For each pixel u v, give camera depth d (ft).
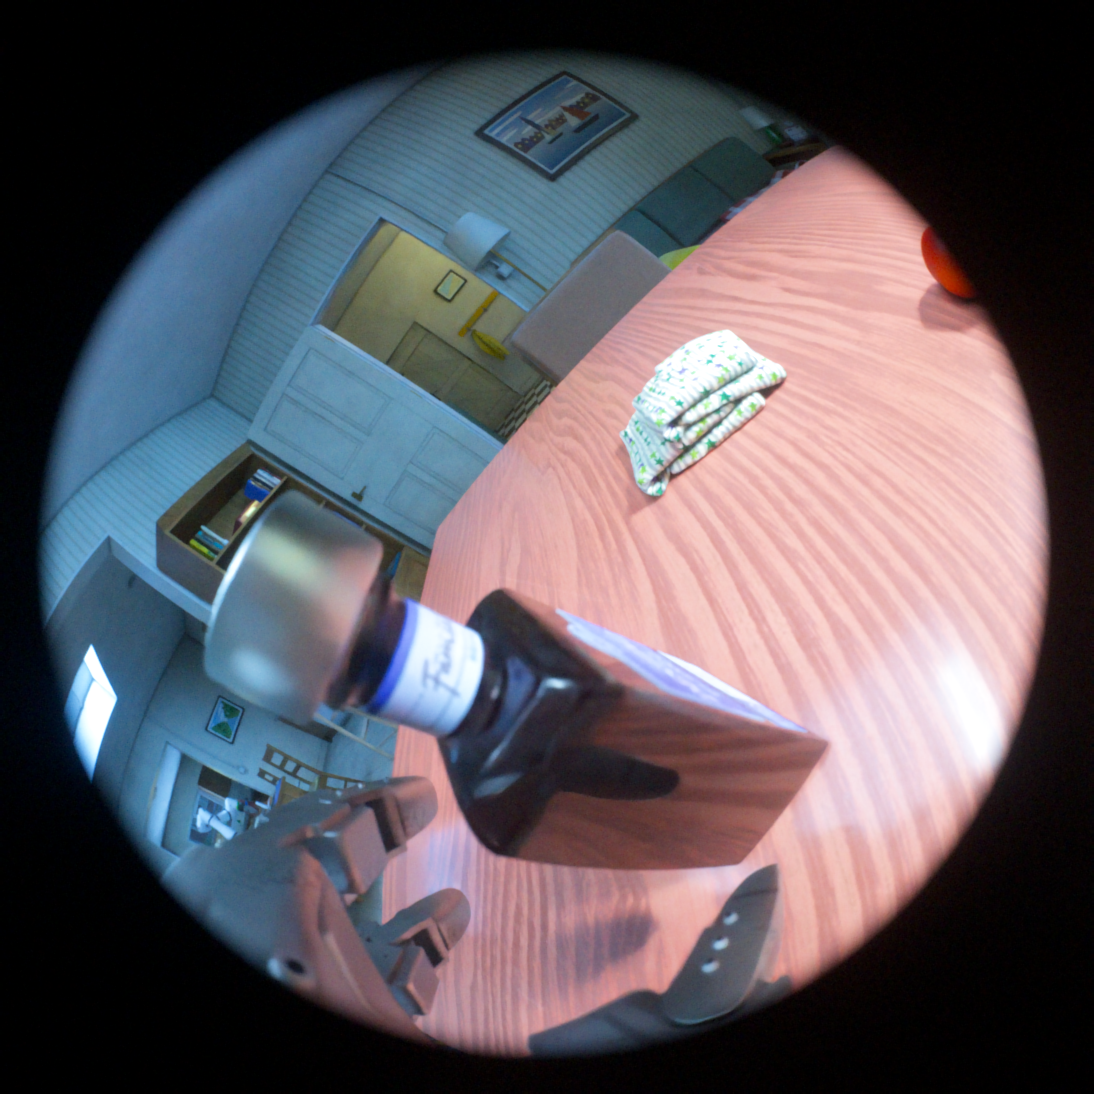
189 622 11.910
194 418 6.156
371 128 3.670
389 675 0.198
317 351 6.792
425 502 8.986
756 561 0.584
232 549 4.849
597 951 0.368
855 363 0.533
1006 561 0.206
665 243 5.507
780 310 0.798
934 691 0.253
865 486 0.452
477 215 5.102
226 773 10.128
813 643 0.434
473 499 2.254
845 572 0.436
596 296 3.584
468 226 5.056
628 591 0.815
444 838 0.831
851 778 0.293
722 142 3.939
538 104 3.801
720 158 4.169
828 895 0.215
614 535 0.958
